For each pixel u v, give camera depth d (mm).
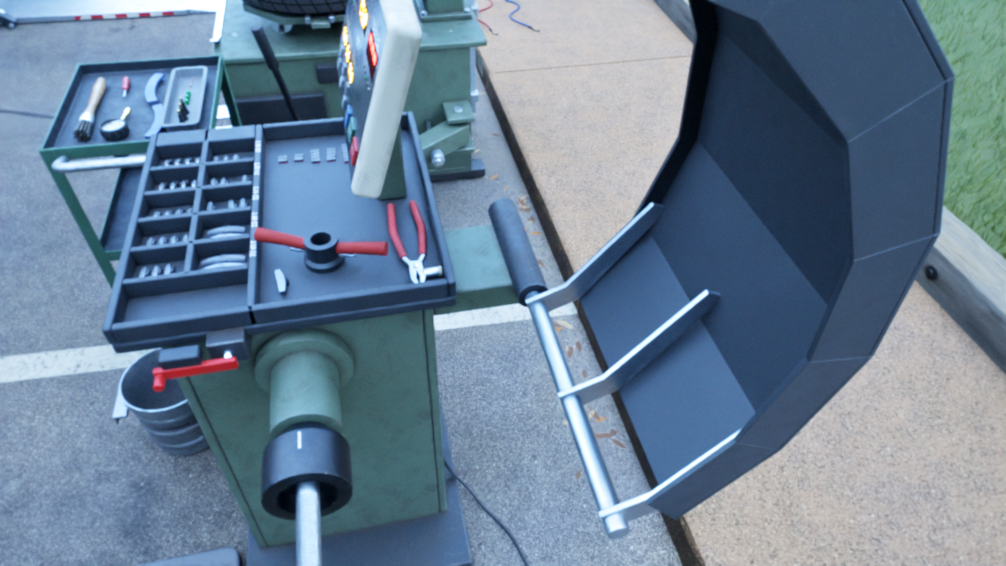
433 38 2437
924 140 546
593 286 1219
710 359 983
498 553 1725
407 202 1396
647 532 1776
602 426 2004
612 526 922
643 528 1783
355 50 1224
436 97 2559
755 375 908
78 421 1972
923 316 2225
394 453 1529
